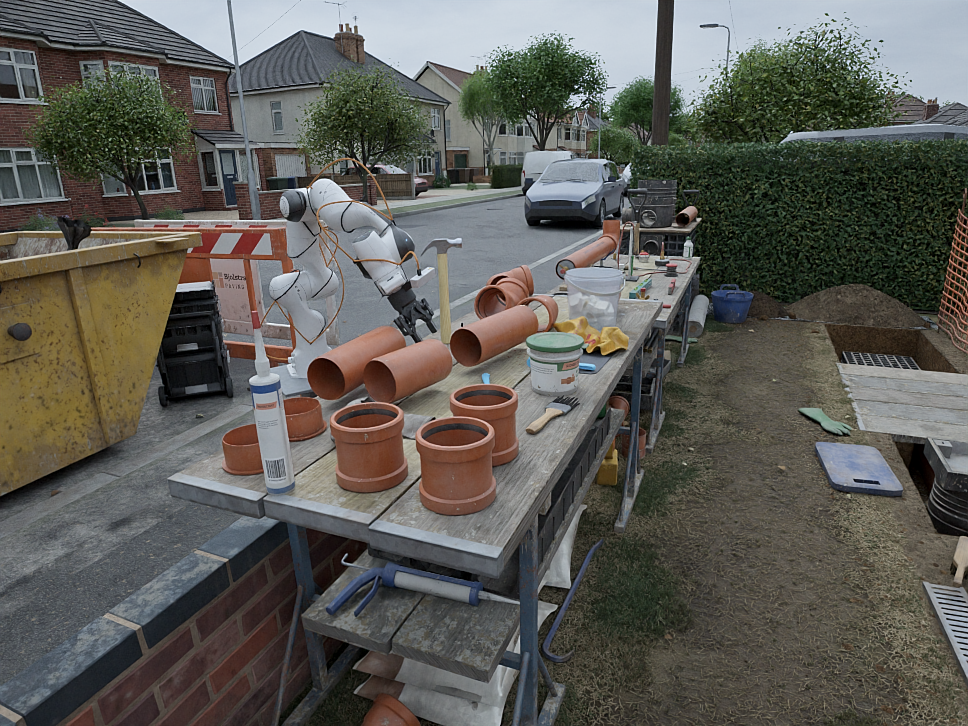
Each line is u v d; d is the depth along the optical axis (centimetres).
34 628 185.2
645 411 335.1
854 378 375.3
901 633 172.8
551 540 160.6
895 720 145.7
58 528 239.4
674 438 302.0
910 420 313.3
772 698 154.0
